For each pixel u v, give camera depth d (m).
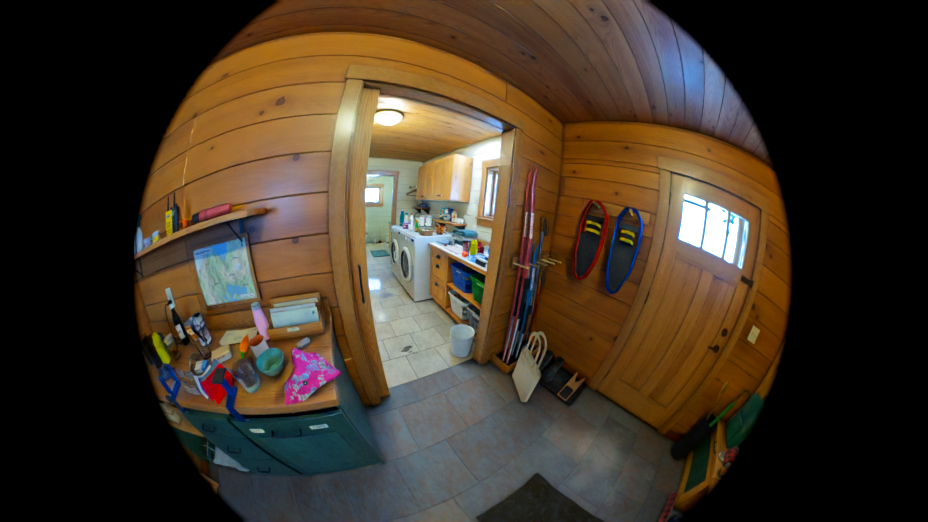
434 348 1.920
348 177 0.671
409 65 0.549
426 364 1.690
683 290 0.726
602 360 1.328
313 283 0.725
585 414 1.123
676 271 0.775
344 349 0.917
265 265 0.551
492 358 1.786
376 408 1.140
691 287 0.664
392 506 0.456
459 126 1.831
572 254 1.549
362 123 0.625
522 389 1.358
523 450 0.909
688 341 0.653
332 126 0.528
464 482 0.690
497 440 1.001
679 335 0.729
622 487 0.368
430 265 2.712
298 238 0.626
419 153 3.143
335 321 0.845
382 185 5.802
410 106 1.321
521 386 1.388
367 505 0.412
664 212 0.784
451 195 2.522
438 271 2.536
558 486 0.584
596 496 0.403
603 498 0.361
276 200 0.505
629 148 0.883
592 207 1.294
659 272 0.895
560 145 1.368
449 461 0.833
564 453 0.827
